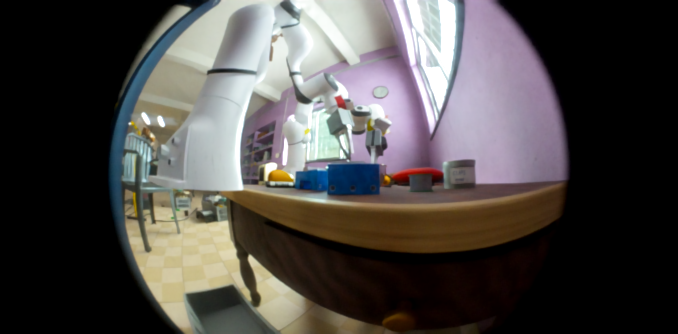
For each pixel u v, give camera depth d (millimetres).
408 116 1728
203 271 307
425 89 1282
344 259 114
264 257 211
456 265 61
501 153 174
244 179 4649
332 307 112
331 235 109
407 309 58
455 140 559
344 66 2435
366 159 2015
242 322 152
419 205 86
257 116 4251
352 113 599
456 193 136
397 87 1829
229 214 323
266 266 208
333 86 472
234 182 161
